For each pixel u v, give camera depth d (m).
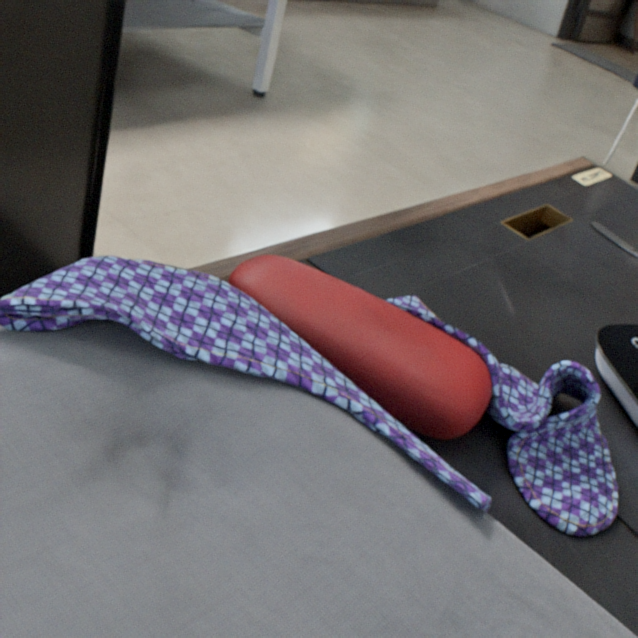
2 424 0.269
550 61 3.349
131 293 0.328
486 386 0.316
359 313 0.351
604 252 0.519
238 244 1.369
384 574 0.221
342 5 3.573
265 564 0.227
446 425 0.314
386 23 3.344
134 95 2.007
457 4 4.410
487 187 0.599
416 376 0.321
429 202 0.558
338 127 1.956
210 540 0.238
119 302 0.315
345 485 0.254
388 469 0.260
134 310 0.314
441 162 1.832
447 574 0.220
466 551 0.227
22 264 1.094
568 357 0.394
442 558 0.226
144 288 0.336
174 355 0.308
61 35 0.895
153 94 2.027
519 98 2.546
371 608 0.212
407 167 1.771
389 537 0.234
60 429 0.273
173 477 0.275
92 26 0.907
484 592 0.213
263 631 0.207
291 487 0.255
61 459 0.261
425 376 0.320
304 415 0.282
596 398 0.296
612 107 2.759
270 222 1.452
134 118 1.860
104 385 0.293
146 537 0.237
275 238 1.399
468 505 0.250
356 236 0.498
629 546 0.272
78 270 0.337
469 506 0.250
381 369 0.329
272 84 2.218
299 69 2.401
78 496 0.251
